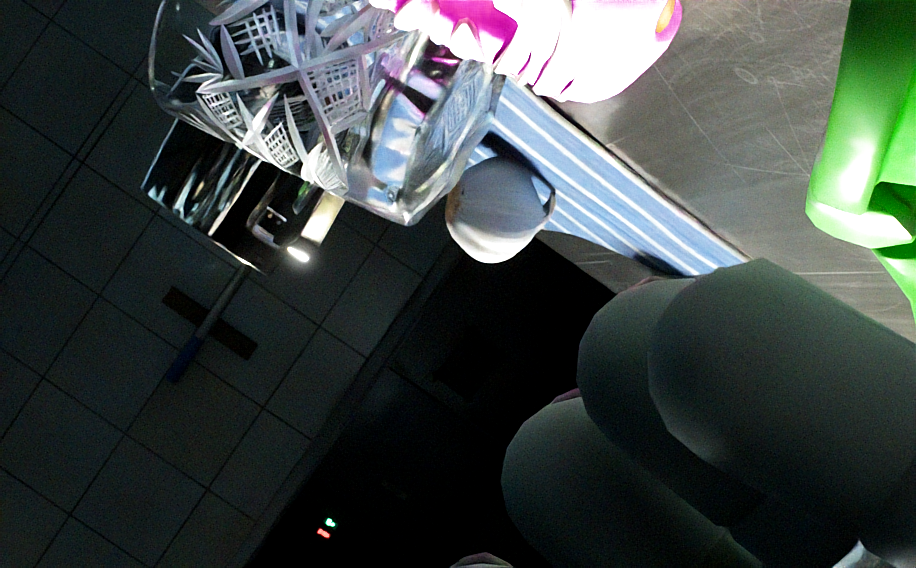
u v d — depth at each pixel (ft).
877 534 0.258
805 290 0.265
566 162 1.792
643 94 1.267
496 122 1.844
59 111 8.561
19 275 8.541
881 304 1.422
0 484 8.536
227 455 8.689
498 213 1.965
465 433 18.754
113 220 8.602
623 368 0.336
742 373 0.257
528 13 0.806
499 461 18.806
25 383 8.550
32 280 8.550
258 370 8.706
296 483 8.763
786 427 0.255
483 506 18.787
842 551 0.328
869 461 0.251
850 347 0.256
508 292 18.803
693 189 1.492
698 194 1.499
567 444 0.384
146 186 2.027
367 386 8.808
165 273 8.640
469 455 18.761
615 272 2.484
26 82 8.537
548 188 2.074
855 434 0.251
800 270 1.521
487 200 1.965
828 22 0.839
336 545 18.616
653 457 0.342
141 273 8.624
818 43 0.881
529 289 18.834
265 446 8.714
